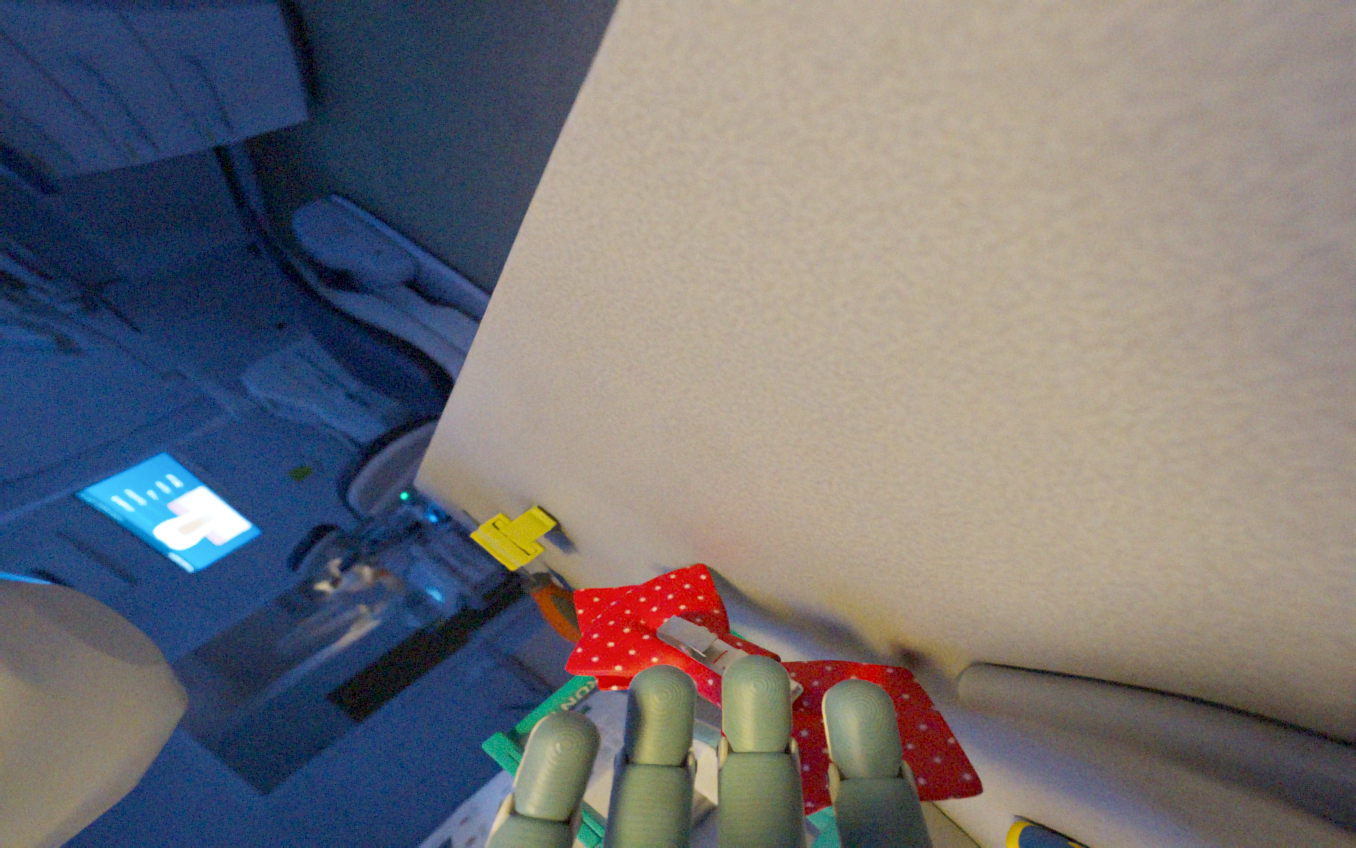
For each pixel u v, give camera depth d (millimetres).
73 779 243
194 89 1753
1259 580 84
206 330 3373
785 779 134
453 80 1567
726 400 132
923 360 92
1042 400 84
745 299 105
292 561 1943
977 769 204
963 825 263
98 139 1749
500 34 1356
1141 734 108
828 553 155
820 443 123
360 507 2010
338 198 2494
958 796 139
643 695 136
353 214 2478
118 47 1606
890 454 112
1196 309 64
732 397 129
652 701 135
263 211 3244
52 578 2874
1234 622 92
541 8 1239
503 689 3335
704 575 212
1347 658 87
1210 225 58
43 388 3075
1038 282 72
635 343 137
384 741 3089
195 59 1659
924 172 71
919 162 70
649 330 130
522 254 139
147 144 1821
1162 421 75
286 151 2531
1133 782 146
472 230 2078
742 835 126
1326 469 69
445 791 3111
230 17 1659
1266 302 60
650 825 122
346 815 2972
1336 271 56
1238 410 69
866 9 62
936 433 101
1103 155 59
